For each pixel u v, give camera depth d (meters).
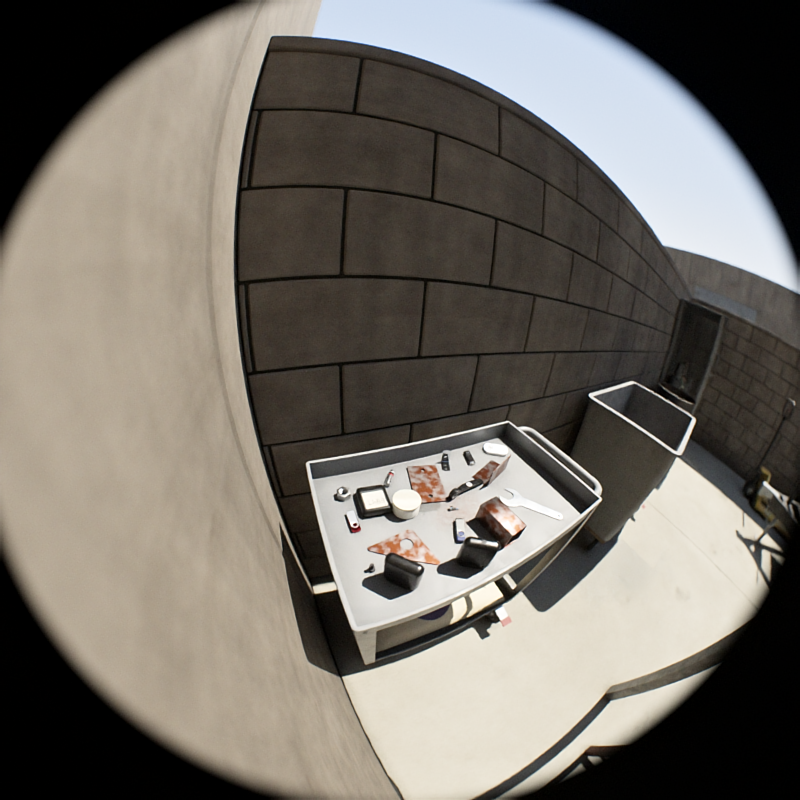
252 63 0.146
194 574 0.126
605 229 0.727
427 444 0.707
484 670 0.601
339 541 0.468
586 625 0.678
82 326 0.059
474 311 0.677
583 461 1.107
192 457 0.189
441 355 0.710
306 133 0.333
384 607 0.349
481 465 0.702
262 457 0.611
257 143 0.309
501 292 0.681
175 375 0.174
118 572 0.054
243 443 0.421
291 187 0.392
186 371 0.199
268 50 0.169
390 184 0.451
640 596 0.700
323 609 0.853
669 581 0.691
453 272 0.603
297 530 0.805
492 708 0.434
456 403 0.802
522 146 0.475
